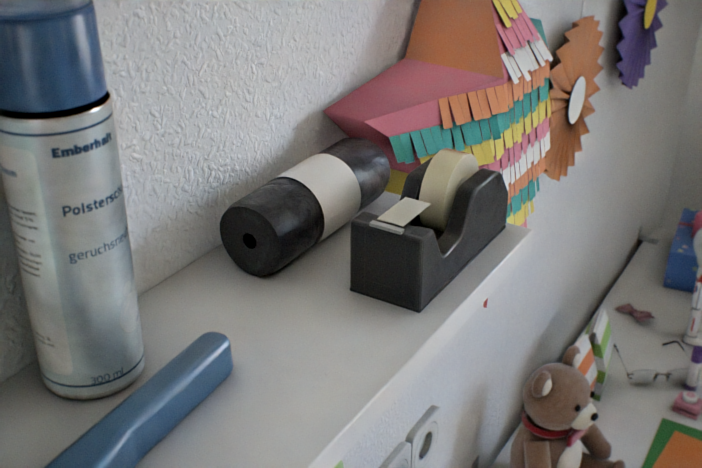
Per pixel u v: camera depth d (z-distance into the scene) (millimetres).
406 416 1073
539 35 839
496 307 1277
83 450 412
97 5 494
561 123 1226
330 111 710
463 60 786
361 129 721
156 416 444
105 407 481
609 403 1552
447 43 794
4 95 405
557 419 1251
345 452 473
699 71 2157
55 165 417
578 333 1803
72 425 467
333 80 731
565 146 1267
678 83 2061
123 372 486
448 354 1149
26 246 442
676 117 2150
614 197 1773
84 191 429
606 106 1534
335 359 521
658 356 1679
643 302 1851
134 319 486
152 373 508
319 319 560
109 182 440
